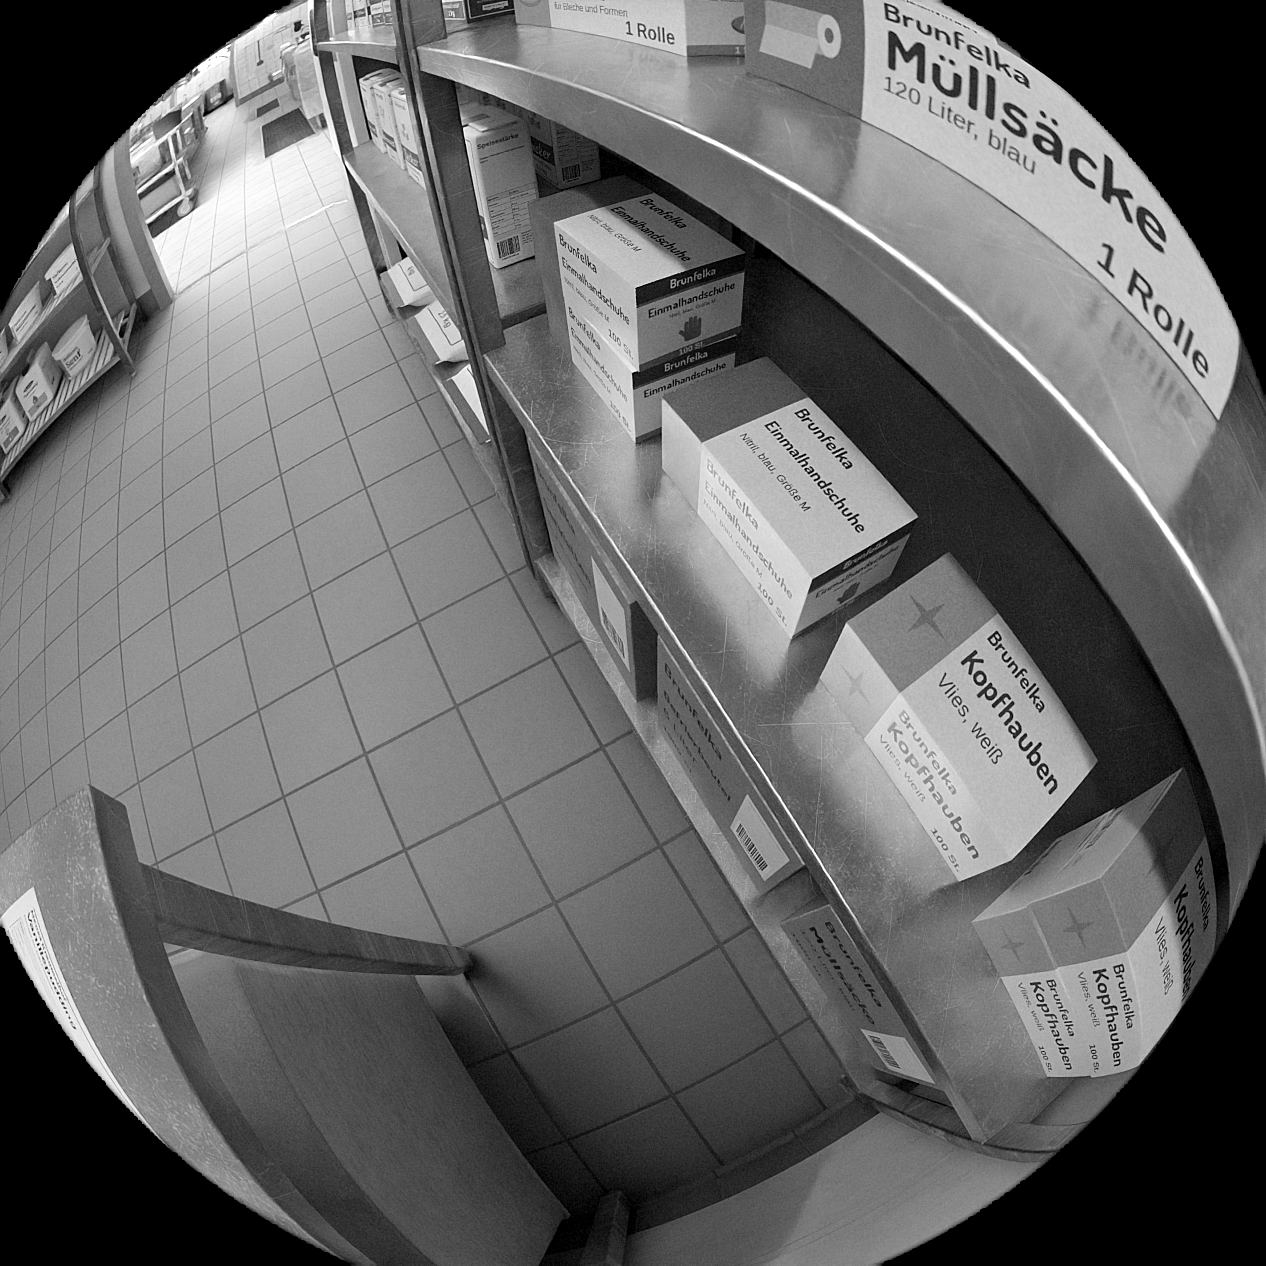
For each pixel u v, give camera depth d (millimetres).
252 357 1838
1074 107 98
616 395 688
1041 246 174
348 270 2023
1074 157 131
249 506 1525
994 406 159
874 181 187
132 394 1878
